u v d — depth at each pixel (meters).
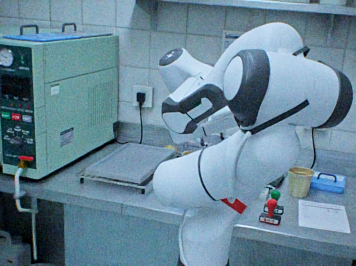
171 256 1.547
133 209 1.502
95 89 1.866
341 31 1.775
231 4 1.640
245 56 0.740
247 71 0.728
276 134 0.788
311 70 0.761
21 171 1.555
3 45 1.473
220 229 1.056
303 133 1.927
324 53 1.815
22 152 1.572
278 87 0.737
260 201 1.598
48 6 2.070
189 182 0.969
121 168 1.695
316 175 1.802
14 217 2.451
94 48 1.807
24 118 1.523
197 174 0.957
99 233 1.598
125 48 2.030
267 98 0.742
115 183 1.581
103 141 2.007
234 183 0.866
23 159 1.556
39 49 1.476
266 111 0.757
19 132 1.552
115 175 1.599
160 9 1.938
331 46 1.791
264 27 0.836
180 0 1.684
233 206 1.044
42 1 2.071
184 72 1.148
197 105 1.012
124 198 1.543
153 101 2.060
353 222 1.491
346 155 1.884
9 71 1.494
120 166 1.714
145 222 1.535
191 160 0.980
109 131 2.047
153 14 1.932
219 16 1.882
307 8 1.577
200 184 0.957
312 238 1.367
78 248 1.642
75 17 2.050
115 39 1.963
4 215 2.465
